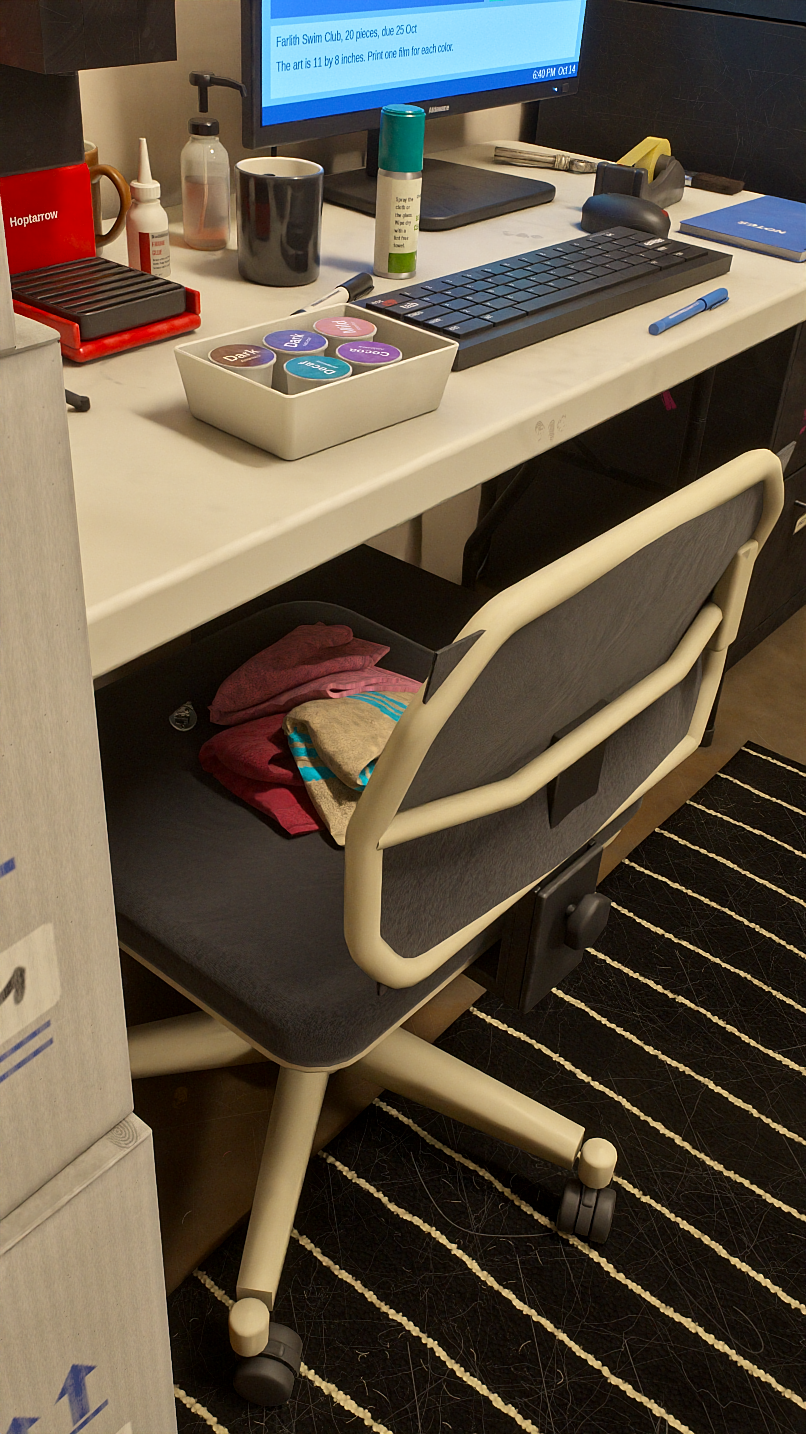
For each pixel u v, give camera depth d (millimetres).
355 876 734
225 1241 1188
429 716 667
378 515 854
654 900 1605
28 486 354
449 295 1104
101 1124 513
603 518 2035
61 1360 546
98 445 857
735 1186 1270
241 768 1032
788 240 1369
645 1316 1153
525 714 778
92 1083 496
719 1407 1089
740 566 948
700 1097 1358
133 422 892
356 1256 1184
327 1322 1131
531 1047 1399
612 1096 1352
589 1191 1198
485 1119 1208
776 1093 1368
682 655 930
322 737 1015
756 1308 1165
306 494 814
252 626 1275
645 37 1673
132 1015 1410
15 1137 469
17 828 405
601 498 2022
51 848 421
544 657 740
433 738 678
